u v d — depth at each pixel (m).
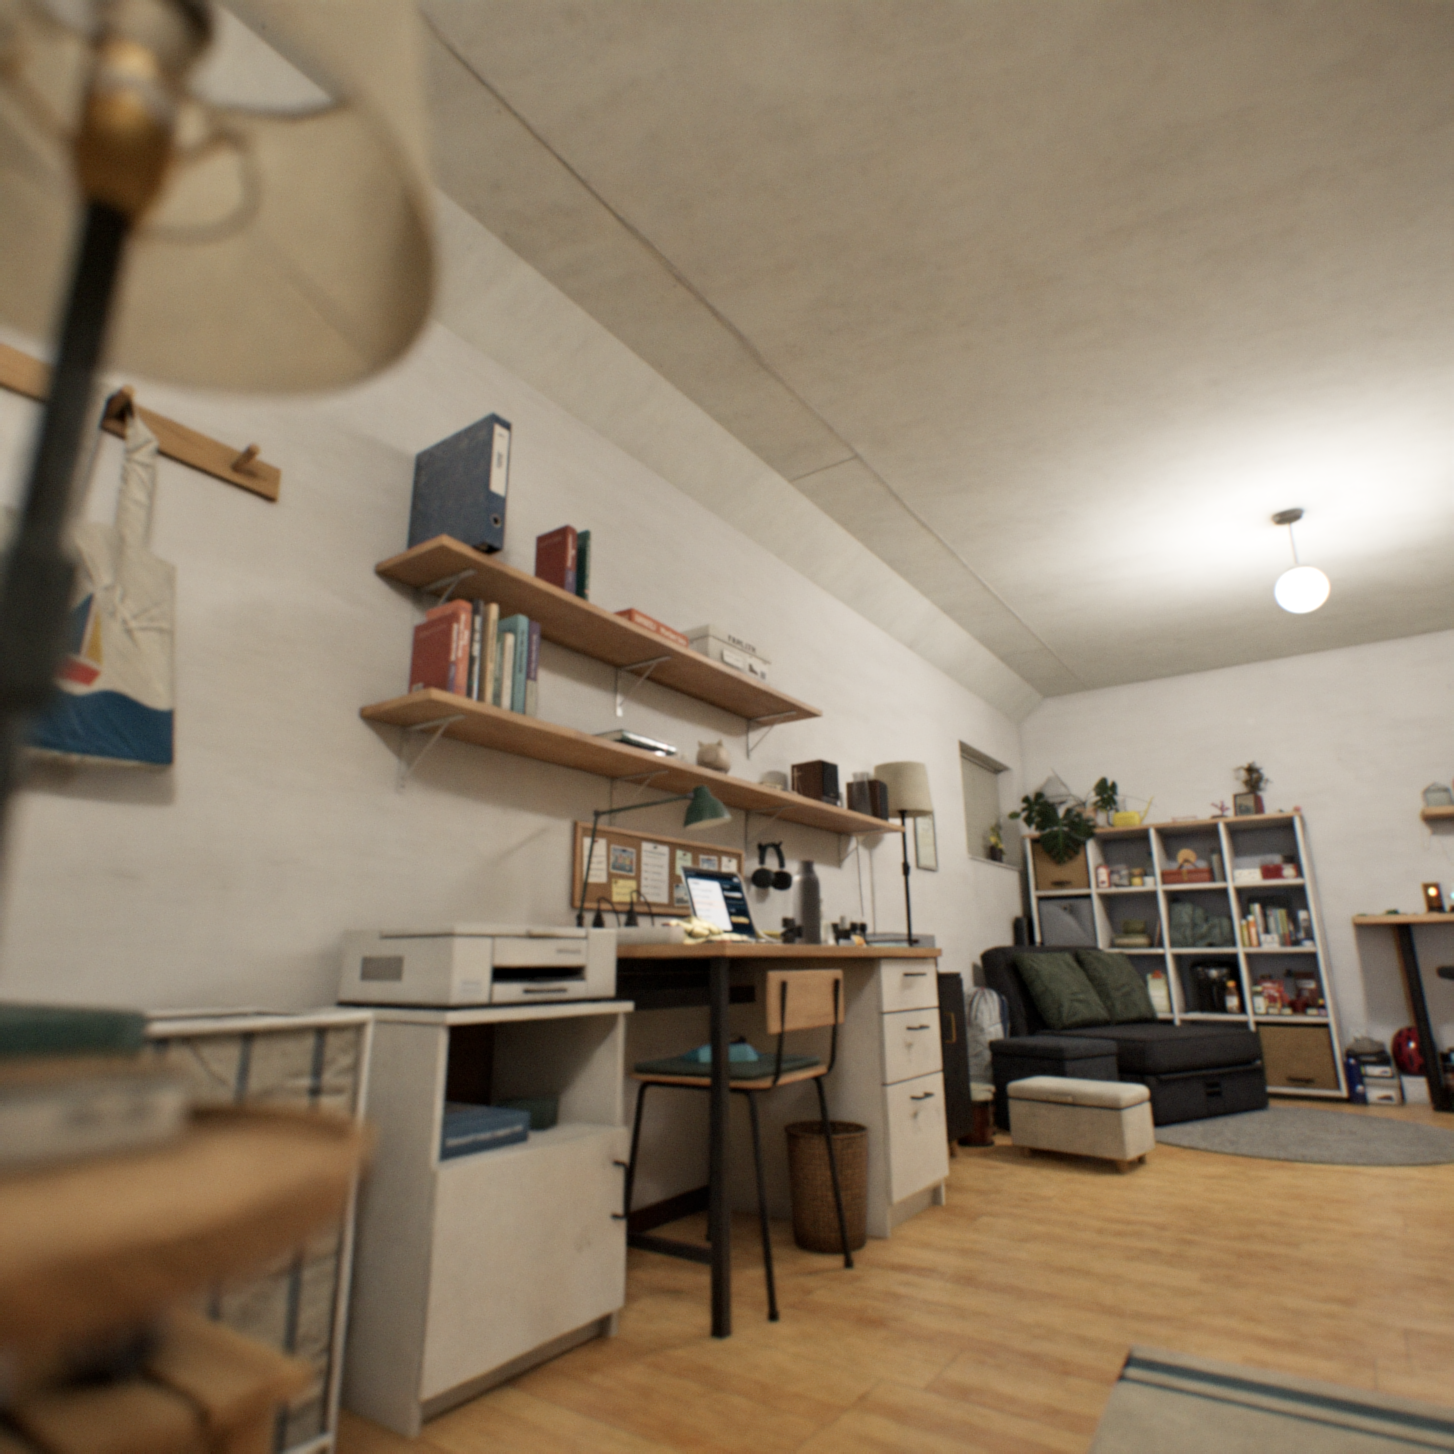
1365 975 4.747
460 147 1.949
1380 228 2.180
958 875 4.726
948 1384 1.494
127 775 1.510
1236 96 1.845
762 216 2.134
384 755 1.932
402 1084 1.511
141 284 0.547
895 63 1.773
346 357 0.553
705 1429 1.355
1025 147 1.957
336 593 1.895
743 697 2.928
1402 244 2.230
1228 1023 5.042
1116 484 3.346
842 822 3.359
